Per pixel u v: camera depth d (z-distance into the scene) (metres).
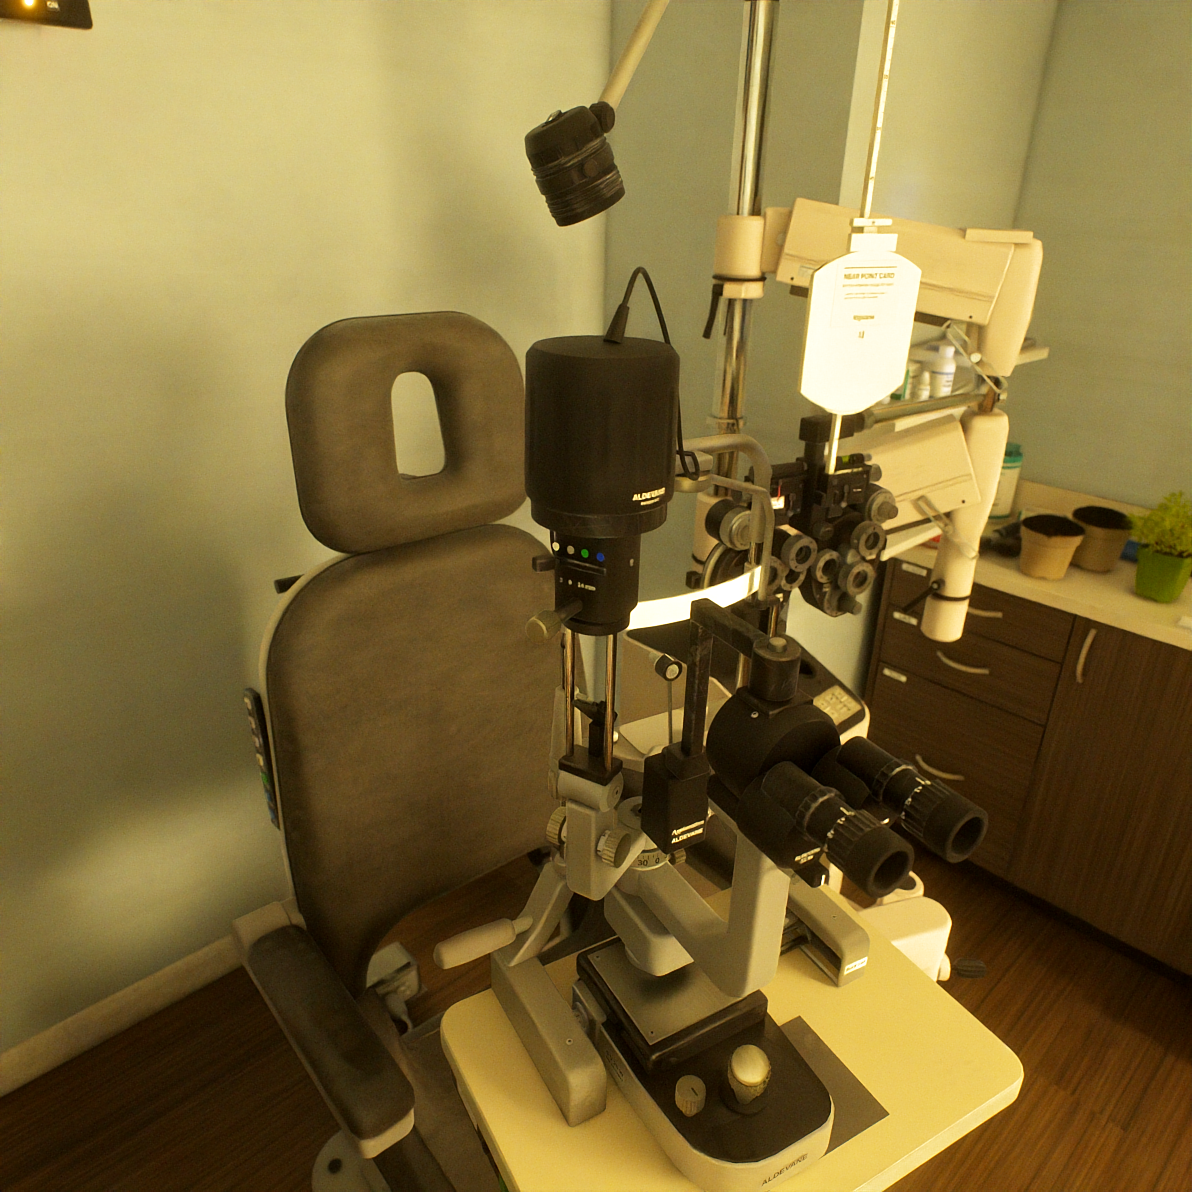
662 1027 0.787
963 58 1.792
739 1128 0.735
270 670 1.098
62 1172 1.593
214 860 1.898
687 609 0.788
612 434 0.545
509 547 1.249
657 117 1.900
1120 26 1.912
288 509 1.760
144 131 1.390
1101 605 1.843
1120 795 1.930
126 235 1.418
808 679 1.594
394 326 1.058
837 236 1.314
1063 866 2.070
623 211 2.038
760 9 1.238
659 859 0.824
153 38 1.360
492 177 1.841
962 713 2.151
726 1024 0.799
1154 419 2.067
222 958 1.978
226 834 1.898
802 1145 0.730
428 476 1.159
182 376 1.544
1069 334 2.147
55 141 1.317
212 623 1.725
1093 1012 1.959
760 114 1.291
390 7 1.590
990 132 1.957
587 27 1.885
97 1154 1.624
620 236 2.065
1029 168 2.113
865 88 1.605
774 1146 0.722
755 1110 0.745
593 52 1.915
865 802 0.584
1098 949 2.125
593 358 0.531
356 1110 0.927
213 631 1.732
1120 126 1.961
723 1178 0.718
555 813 0.736
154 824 1.775
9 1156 1.616
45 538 1.476
